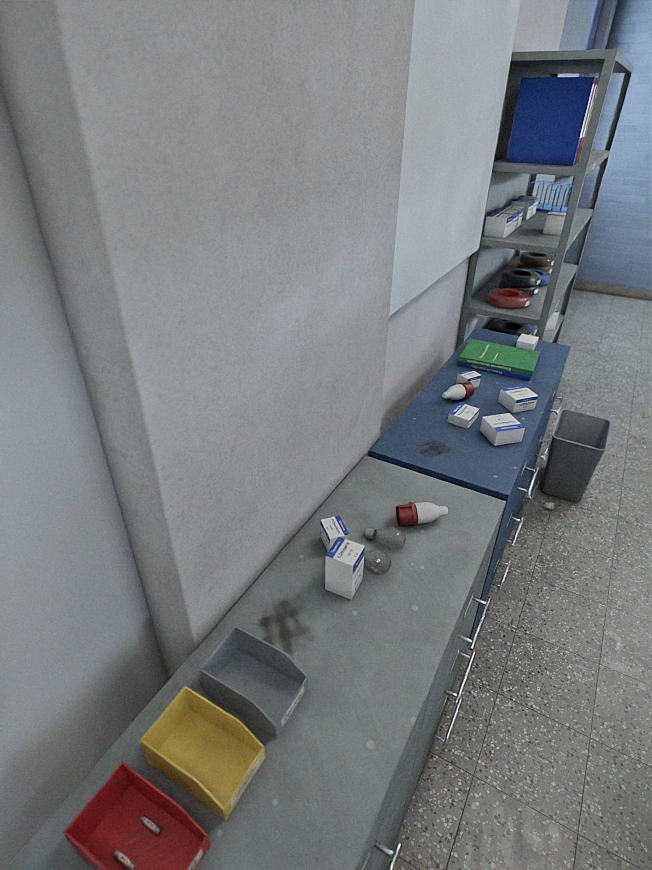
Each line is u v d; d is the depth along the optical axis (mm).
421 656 1021
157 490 809
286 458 1148
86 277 645
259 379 962
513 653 1913
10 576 748
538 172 2207
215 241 756
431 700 1090
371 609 1114
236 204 773
